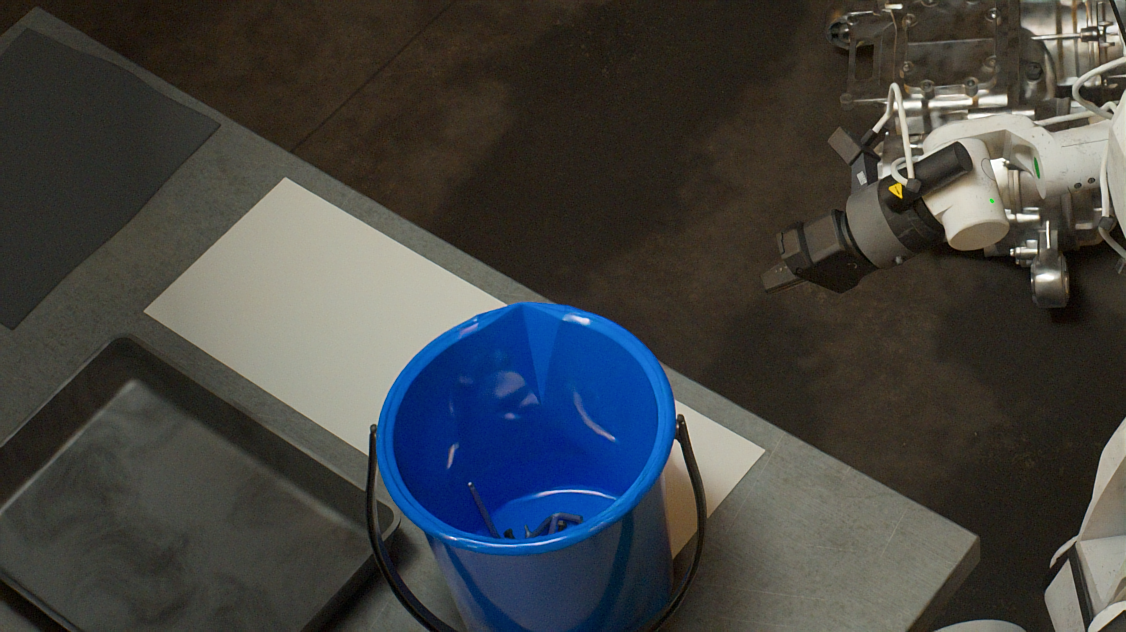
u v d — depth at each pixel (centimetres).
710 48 415.6
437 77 412.4
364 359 257.6
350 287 264.5
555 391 234.6
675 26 419.5
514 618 222.0
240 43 419.3
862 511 243.3
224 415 248.2
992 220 250.3
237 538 241.6
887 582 237.4
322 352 258.3
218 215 272.2
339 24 421.9
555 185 394.9
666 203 391.8
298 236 269.7
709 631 233.9
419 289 264.1
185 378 249.4
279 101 409.4
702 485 221.7
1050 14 382.9
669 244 385.8
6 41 292.6
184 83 412.9
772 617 234.9
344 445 249.9
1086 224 367.9
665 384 221.2
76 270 266.9
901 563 238.9
